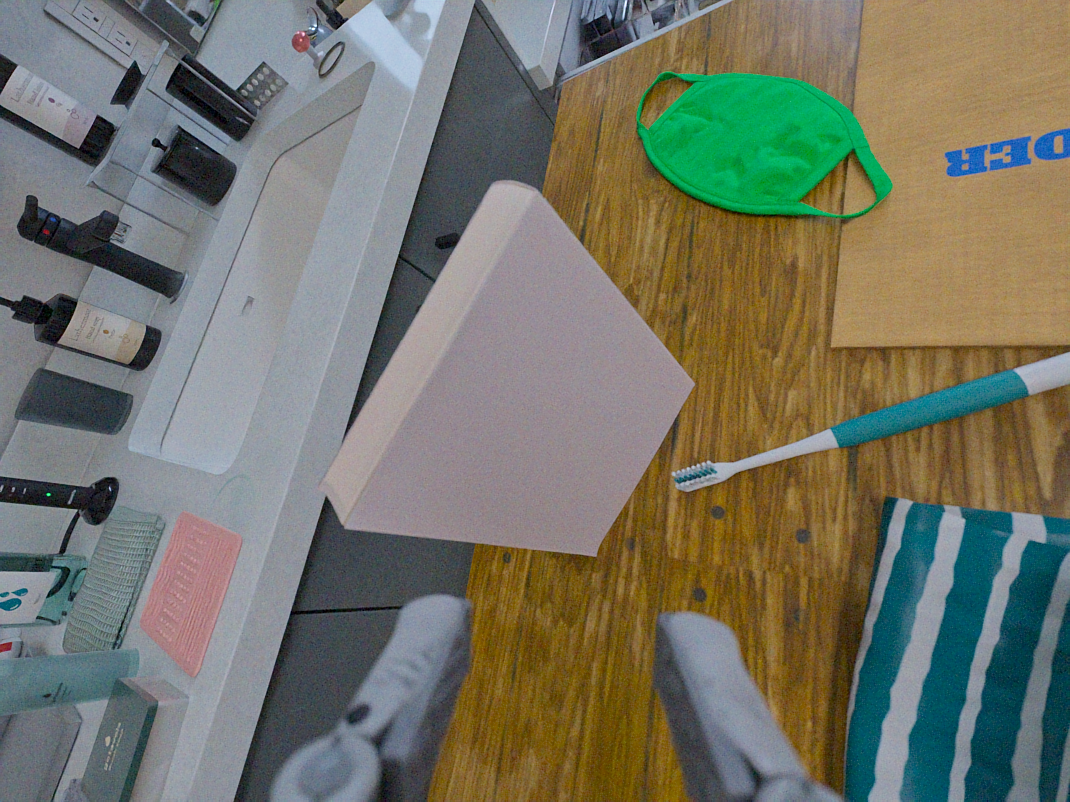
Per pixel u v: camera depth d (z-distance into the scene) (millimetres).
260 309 744
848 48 309
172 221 757
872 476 230
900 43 286
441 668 75
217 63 806
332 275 427
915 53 279
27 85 559
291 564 361
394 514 165
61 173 660
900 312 241
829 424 247
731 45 366
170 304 702
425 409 155
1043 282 213
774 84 319
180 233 766
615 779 251
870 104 285
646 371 247
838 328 255
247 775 356
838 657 216
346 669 423
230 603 350
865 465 233
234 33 826
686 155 349
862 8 312
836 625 220
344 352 395
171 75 723
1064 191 219
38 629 575
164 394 644
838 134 283
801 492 244
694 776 67
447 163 515
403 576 474
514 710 295
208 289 685
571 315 187
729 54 364
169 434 651
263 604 344
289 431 381
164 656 381
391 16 546
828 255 275
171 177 681
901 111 273
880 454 231
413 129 451
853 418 242
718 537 260
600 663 275
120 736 329
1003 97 246
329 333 395
